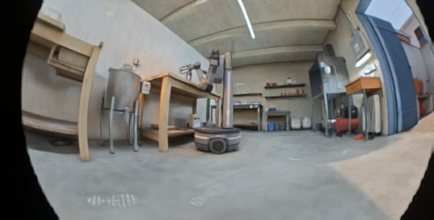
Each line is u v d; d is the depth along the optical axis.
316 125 2.549
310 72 2.749
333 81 1.766
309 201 0.300
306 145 1.294
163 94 1.119
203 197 0.412
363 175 0.271
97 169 0.304
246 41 3.101
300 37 2.608
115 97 0.718
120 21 0.929
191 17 2.161
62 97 0.324
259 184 0.540
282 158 0.949
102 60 0.810
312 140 1.530
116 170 0.407
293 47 3.016
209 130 1.193
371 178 0.202
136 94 0.948
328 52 2.132
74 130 0.288
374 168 0.252
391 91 0.544
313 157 0.825
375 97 0.784
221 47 3.438
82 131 0.327
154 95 1.628
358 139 0.903
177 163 0.794
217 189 0.495
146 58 1.465
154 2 1.540
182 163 0.811
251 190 0.483
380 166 0.222
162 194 0.368
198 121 2.023
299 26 1.996
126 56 1.139
